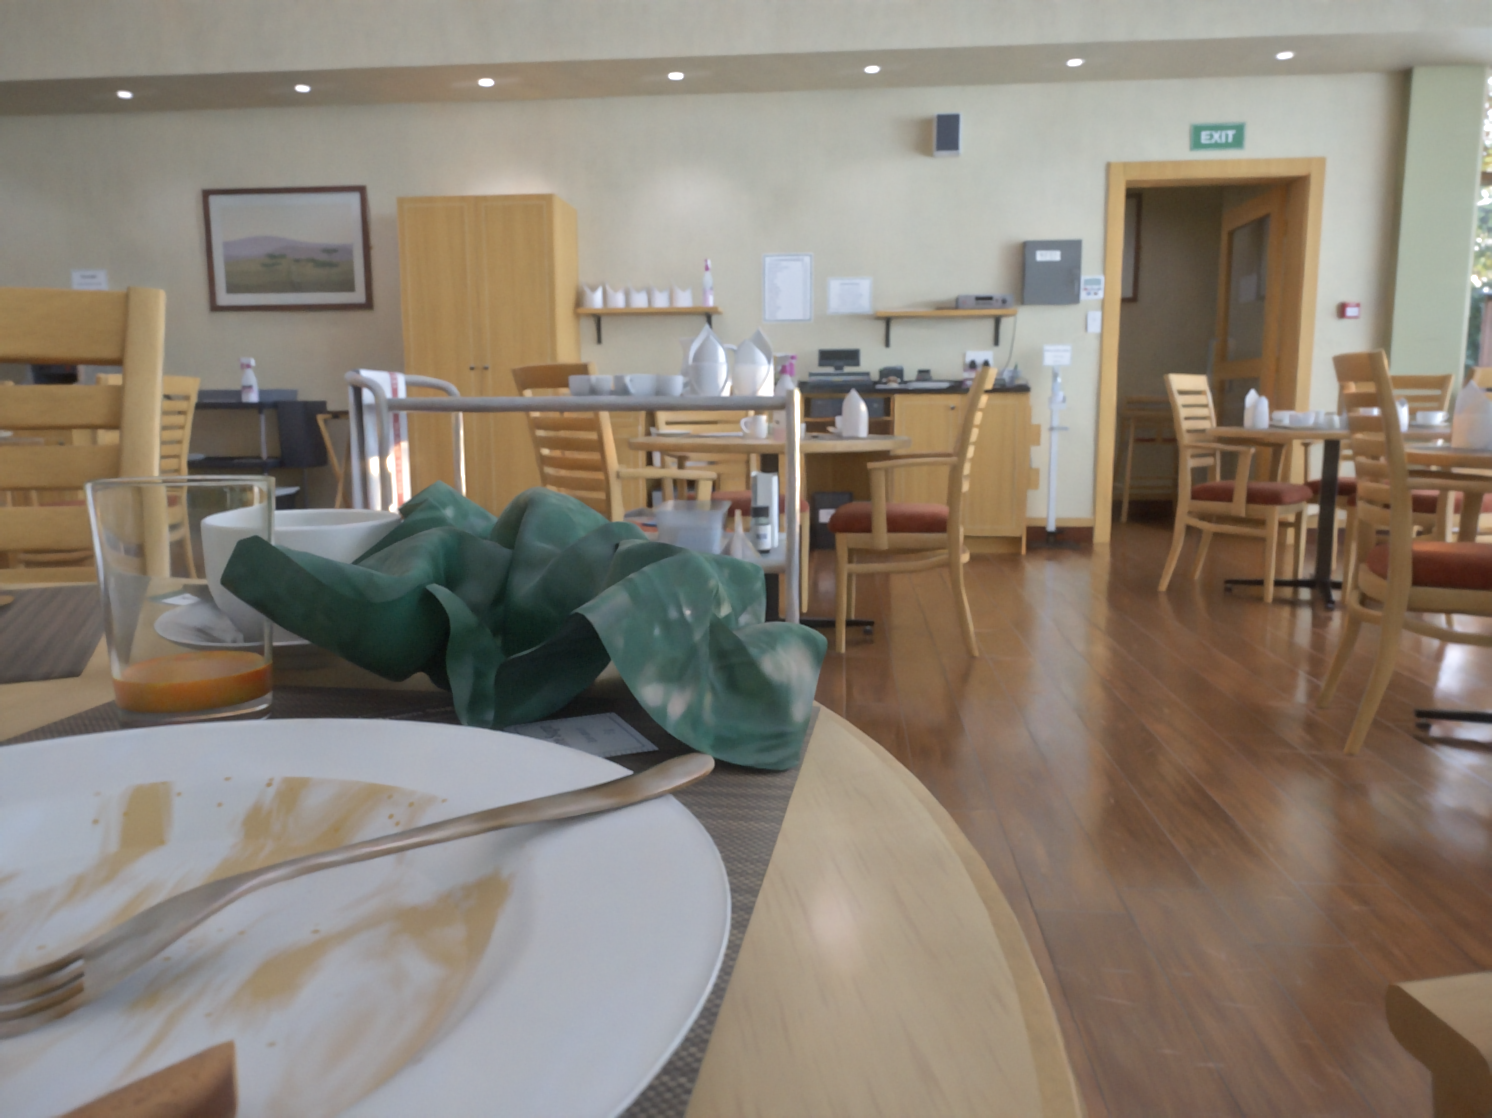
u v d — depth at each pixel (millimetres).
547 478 3322
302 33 5888
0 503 4967
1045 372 6469
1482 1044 340
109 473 1019
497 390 6232
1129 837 2134
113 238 6877
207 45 5945
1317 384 6337
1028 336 6448
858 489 6658
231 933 246
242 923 251
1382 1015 1513
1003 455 6001
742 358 2322
